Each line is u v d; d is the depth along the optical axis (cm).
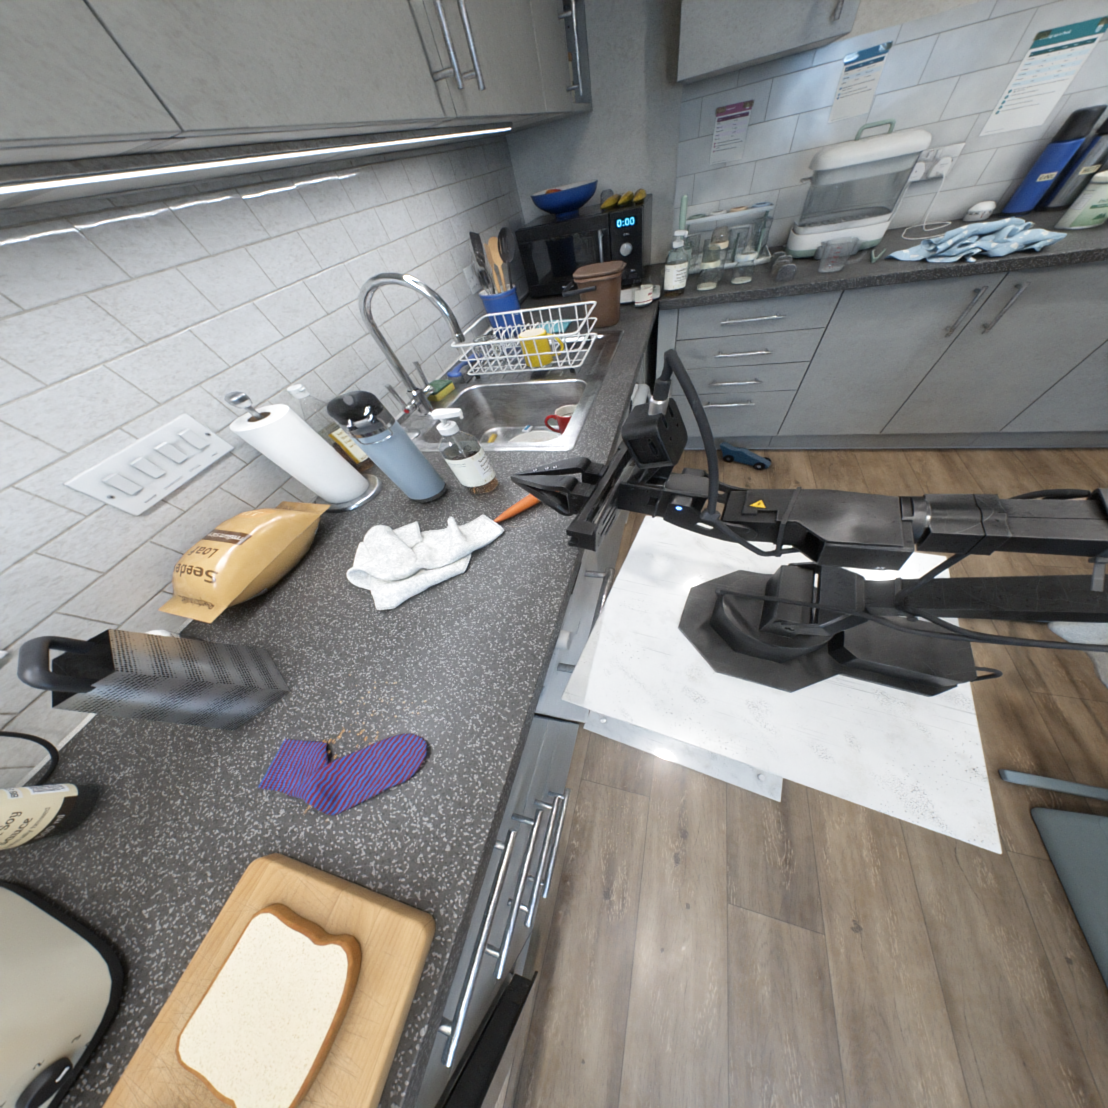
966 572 127.4
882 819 89.5
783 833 91.0
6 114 22.3
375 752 41.2
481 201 125.4
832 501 26.2
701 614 52.2
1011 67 102.3
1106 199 100.2
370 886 33.6
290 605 59.5
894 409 150.6
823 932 79.3
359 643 52.1
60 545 47.1
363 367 88.0
